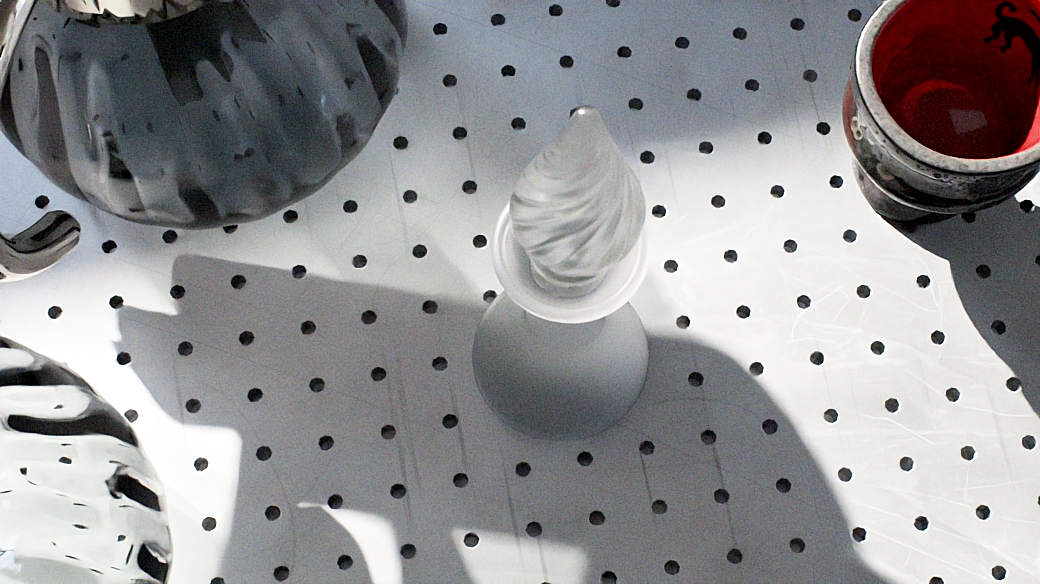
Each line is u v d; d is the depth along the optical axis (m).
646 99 0.727
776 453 0.687
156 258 0.708
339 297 0.704
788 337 0.699
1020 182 0.648
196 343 0.699
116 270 0.707
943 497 0.682
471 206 0.715
